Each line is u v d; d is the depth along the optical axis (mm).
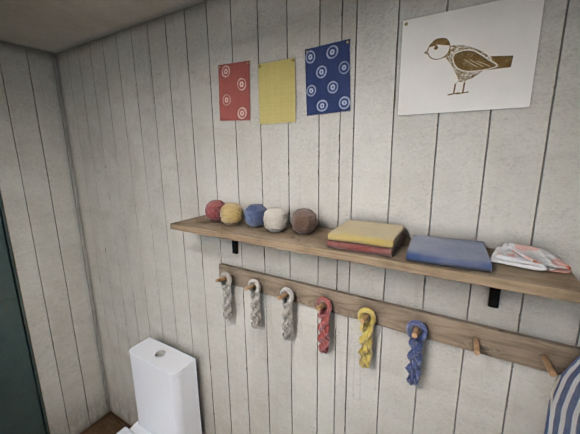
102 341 2041
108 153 1612
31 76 1617
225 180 1226
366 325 955
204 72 1182
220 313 1385
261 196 1149
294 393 1242
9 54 1534
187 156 1313
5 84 1531
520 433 841
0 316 1599
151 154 1433
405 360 973
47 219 1737
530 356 780
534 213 739
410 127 844
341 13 884
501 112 736
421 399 969
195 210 1348
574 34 649
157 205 1479
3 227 1585
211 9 1113
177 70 1253
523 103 710
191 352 1552
